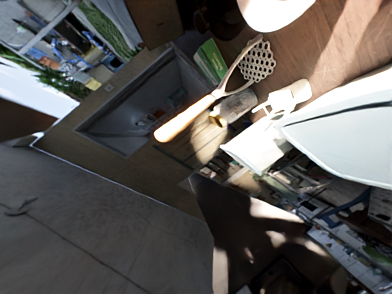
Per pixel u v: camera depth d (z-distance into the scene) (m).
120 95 1.418
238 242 0.051
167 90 2.030
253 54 0.177
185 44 0.257
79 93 4.485
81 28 3.205
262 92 0.235
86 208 1.169
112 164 1.619
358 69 0.120
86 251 0.905
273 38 0.143
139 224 1.380
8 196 0.896
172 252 1.339
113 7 1.392
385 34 0.093
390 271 1.728
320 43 0.121
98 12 1.739
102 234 1.065
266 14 0.107
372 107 0.076
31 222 0.855
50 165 1.318
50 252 0.792
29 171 1.133
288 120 0.139
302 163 1.850
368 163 0.120
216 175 4.132
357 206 1.951
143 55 1.300
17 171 1.072
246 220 0.055
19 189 0.972
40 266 0.722
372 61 0.109
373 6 0.086
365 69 0.116
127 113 1.805
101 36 2.893
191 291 1.121
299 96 0.180
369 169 0.127
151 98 1.901
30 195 0.983
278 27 0.102
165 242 1.391
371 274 2.008
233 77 0.251
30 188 1.024
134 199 1.664
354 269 2.147
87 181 1.438
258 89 0.235
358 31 0.100
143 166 1.712
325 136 0.125
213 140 1.789
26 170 1.124
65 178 1.297
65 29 3.023
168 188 1.912
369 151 0.107
